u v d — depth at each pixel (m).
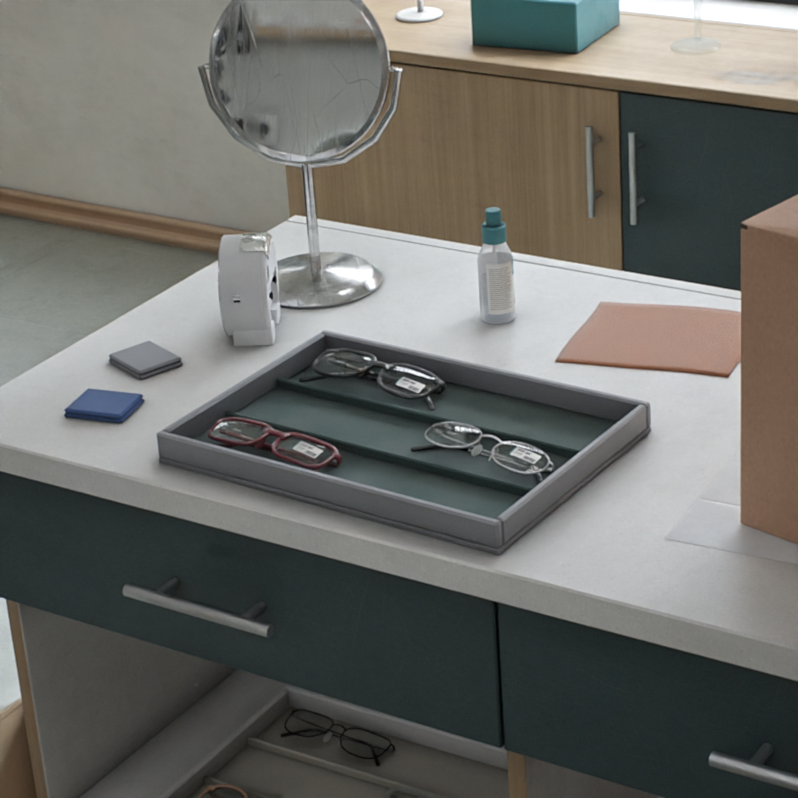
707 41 3.888
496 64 3.860
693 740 1.806
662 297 2.298
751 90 3.634
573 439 2.010
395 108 2.280
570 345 2.203
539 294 2.326
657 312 2.261
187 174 4.822
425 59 3.936
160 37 4.711
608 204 3.854
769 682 1.742
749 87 3.649
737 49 3.836
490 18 3.918
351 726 2.452
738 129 3.661
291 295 2.338
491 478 1.932
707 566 1.806
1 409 2.162
